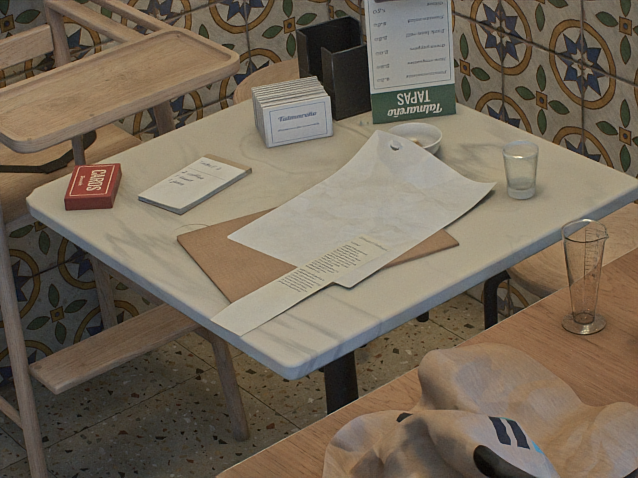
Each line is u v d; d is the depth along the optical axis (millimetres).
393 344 3353
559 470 1768
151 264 2210
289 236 2234
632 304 2036
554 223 2223
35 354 3350
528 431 1834
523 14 3033
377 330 2061
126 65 2670
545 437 1825
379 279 2138
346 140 2467
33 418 2828
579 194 2283
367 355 3328
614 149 2973
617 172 2327
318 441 1854
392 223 2243
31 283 3284
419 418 1737
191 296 2136
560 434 1816
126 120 3288
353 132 2487
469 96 3242
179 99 3348
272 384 3268
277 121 2448
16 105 2577
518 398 1856
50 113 2543
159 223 2300
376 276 2144
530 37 3041
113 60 2691
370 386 3238
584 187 2298
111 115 2515
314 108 2453
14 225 2722
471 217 2252
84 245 2290
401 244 2196
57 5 2955
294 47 3480
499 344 1932
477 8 3128
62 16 3012
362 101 2527
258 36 3413
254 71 3438
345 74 2493
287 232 2243
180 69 2642
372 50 2445
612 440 1780
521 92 3116
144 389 3285
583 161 2361
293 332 2050
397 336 3376
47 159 2891
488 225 2231
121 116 2526
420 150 2356
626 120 2921
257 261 2186
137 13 2833
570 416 1853
